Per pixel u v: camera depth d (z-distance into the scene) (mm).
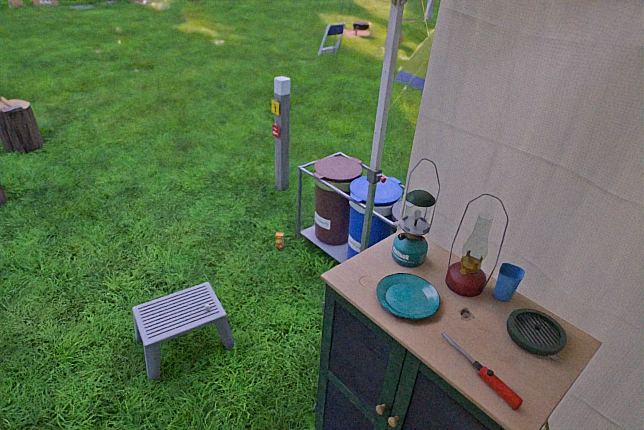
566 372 1049
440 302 1225
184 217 3022
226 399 1903
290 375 2016
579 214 1158
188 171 3571
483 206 1408
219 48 6946
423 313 1172
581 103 1092
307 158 3884
